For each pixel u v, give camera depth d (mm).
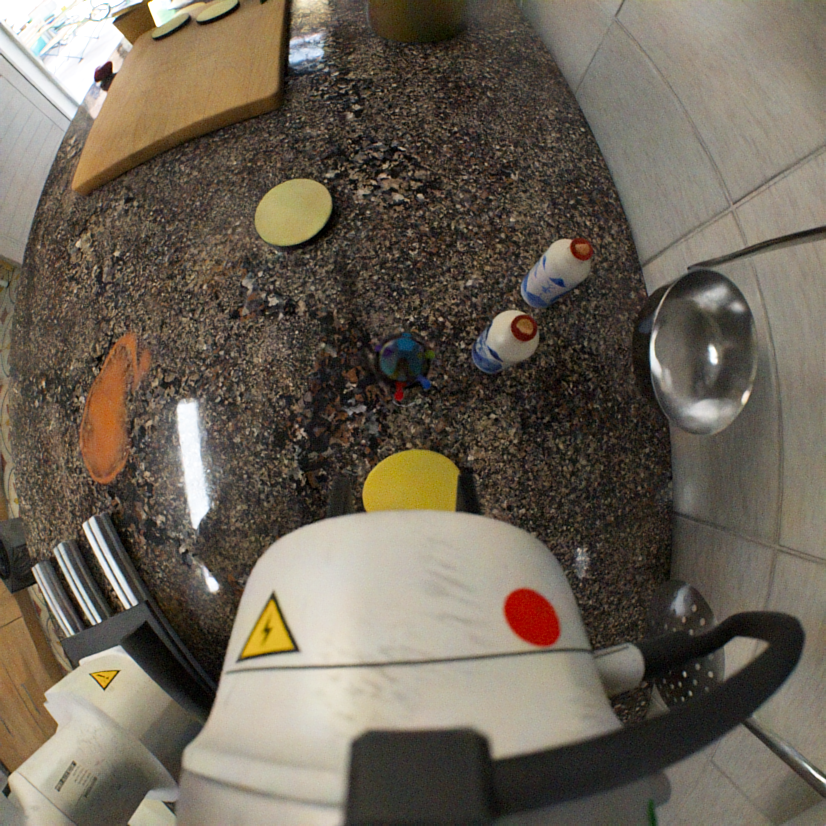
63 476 230
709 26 75
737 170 128
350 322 241
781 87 61
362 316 241
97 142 211
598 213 249
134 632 112
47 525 228
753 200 125
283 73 235
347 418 240
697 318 176
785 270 120
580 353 246
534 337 180
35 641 962
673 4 85
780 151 89
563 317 246
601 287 248
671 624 176
